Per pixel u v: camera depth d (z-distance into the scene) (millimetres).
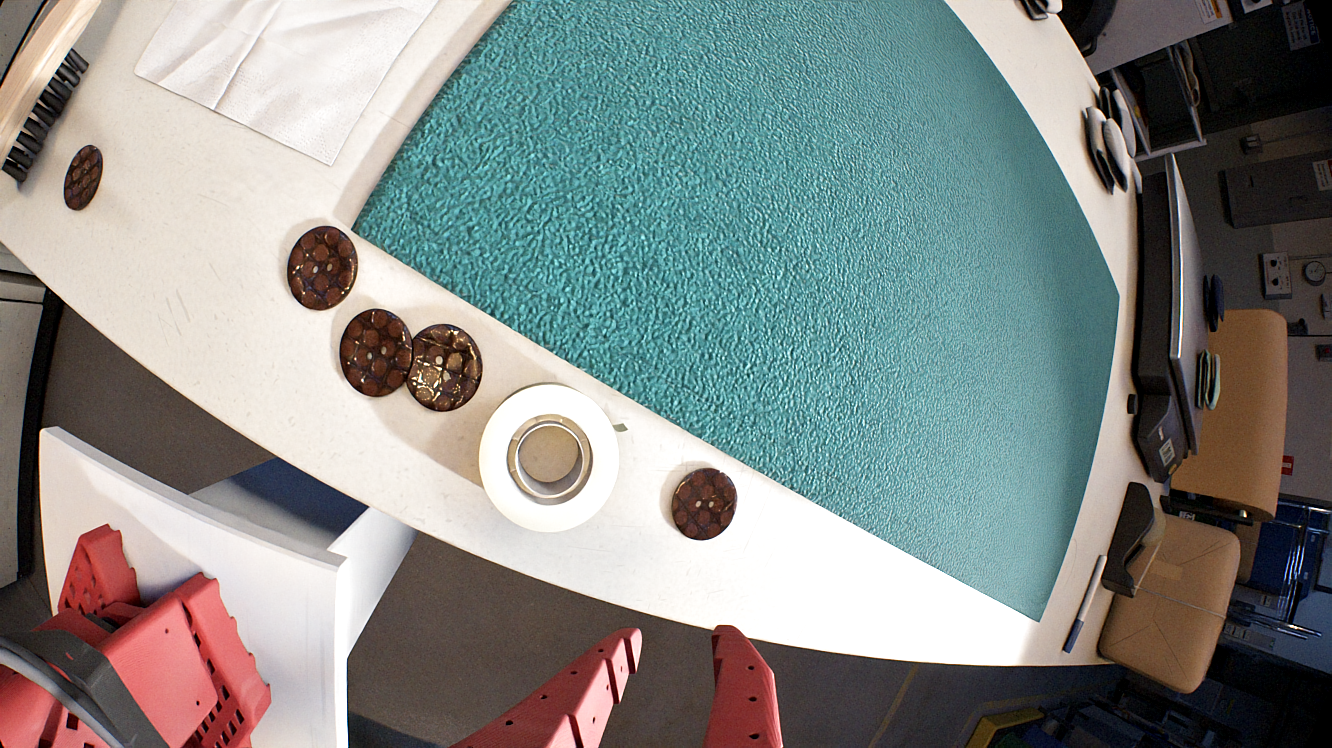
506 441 155
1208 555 302
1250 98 821
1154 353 355
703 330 192
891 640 247
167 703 59
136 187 112
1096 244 333
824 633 228
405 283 159
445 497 166
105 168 102
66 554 77
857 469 222
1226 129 1093
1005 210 265
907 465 235
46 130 77
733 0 192
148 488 97
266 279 140
